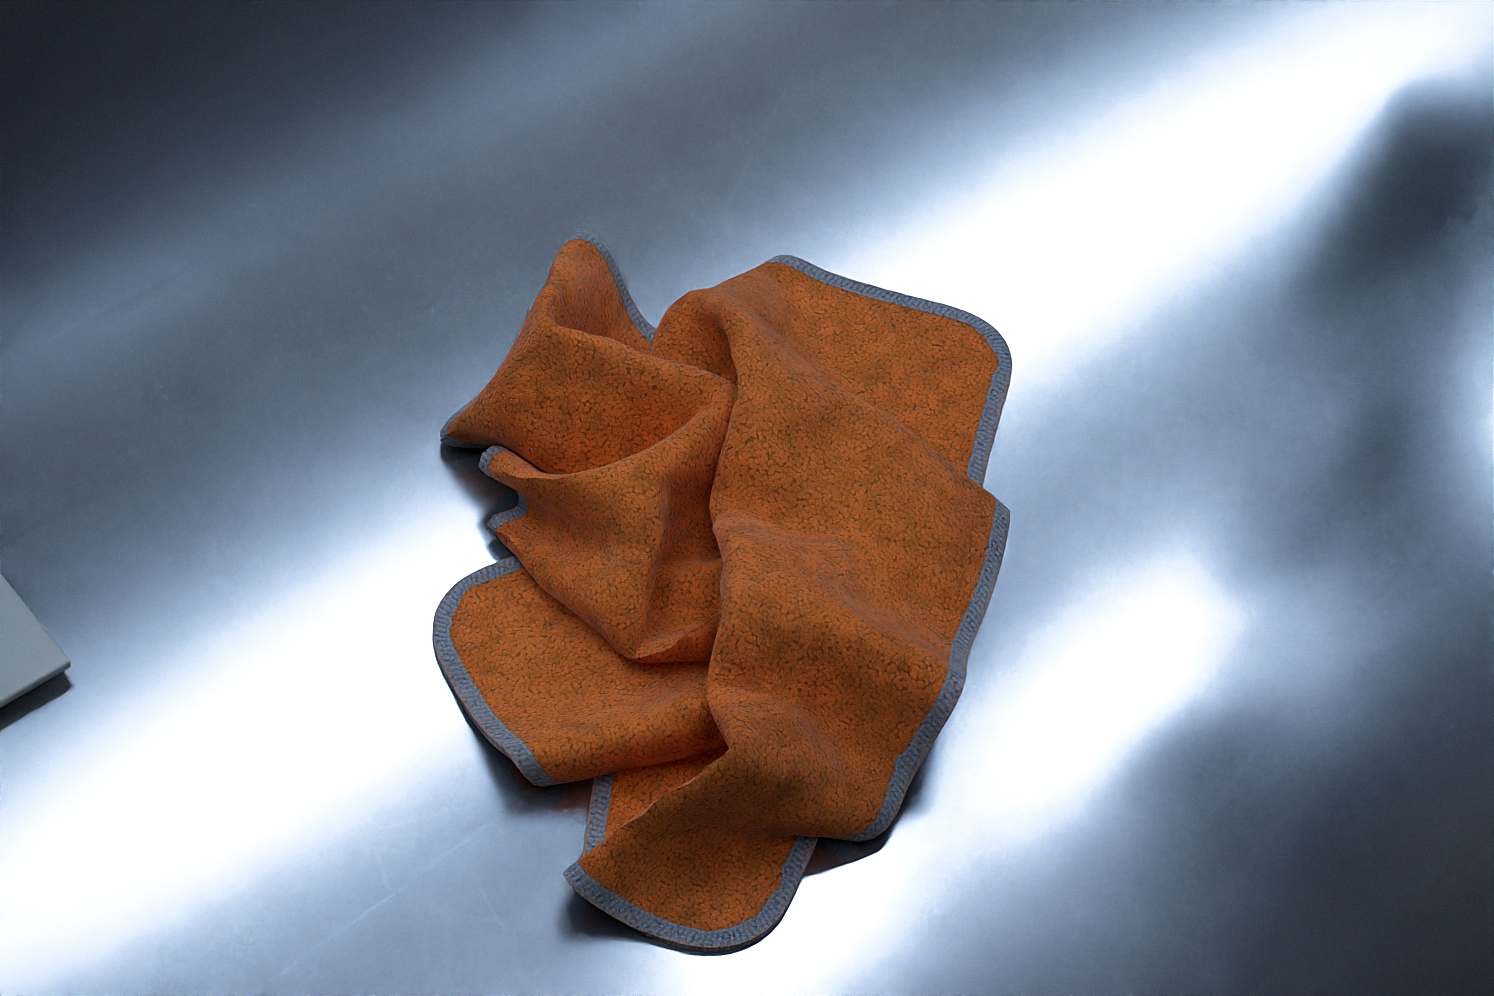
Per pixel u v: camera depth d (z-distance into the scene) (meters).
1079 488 0.840
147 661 0.787
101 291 0.855
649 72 0.918
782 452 0.797
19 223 0.867
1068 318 0.875
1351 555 0.834
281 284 0.861
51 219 0.869
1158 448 0.850
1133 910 0.766
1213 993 0.755
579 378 0.802
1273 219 0.902
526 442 0.809
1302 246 0.897
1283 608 0.822
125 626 0.793
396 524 0.817
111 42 0.909
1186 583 0.825
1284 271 0.891
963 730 0.793
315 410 0.837
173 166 0.883
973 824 0.777
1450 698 0.810
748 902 0.757
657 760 0.771
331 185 0.883
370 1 0.926
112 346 0.845
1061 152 0.911
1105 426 0.853
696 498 0.803
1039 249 0.889
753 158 0.901
